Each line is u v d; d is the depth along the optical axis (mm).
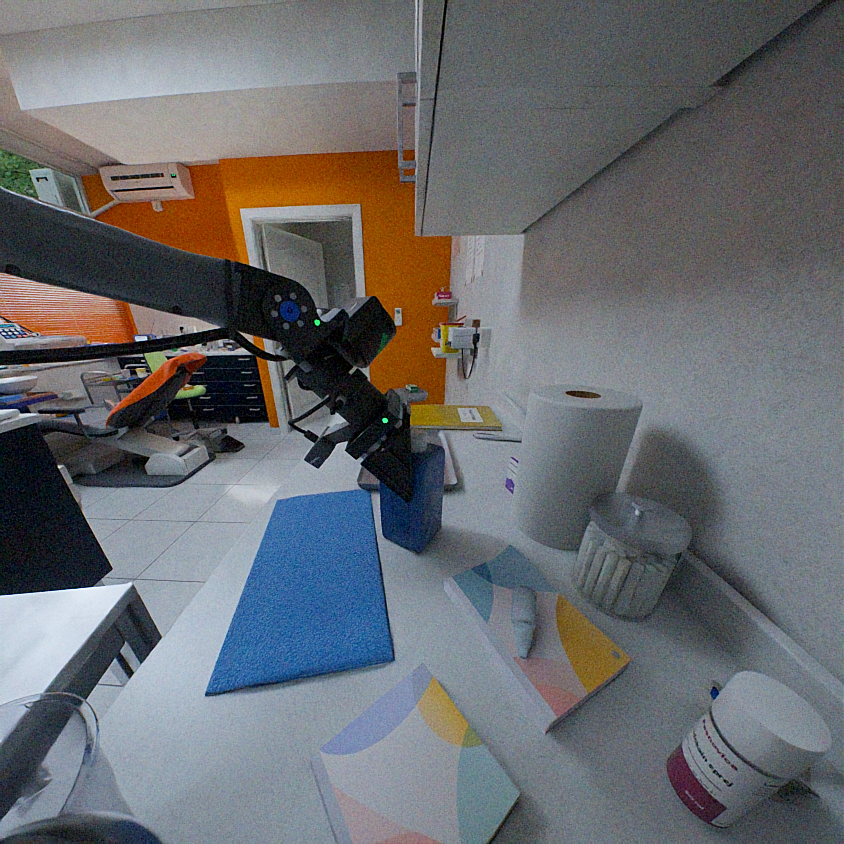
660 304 384
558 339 661
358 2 1433
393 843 164
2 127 2227
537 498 394
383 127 1954
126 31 1501
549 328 705
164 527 1787
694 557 318
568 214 612
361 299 331
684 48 247
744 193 279
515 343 940
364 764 195
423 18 228
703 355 326
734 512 292
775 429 257
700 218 326
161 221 3229
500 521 458
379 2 1430
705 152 317
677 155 352
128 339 3632
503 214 686
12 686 242
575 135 380
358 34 1481
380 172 2290
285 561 381
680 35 235
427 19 228
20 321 2581
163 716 232
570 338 611
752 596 273
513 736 219
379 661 268
